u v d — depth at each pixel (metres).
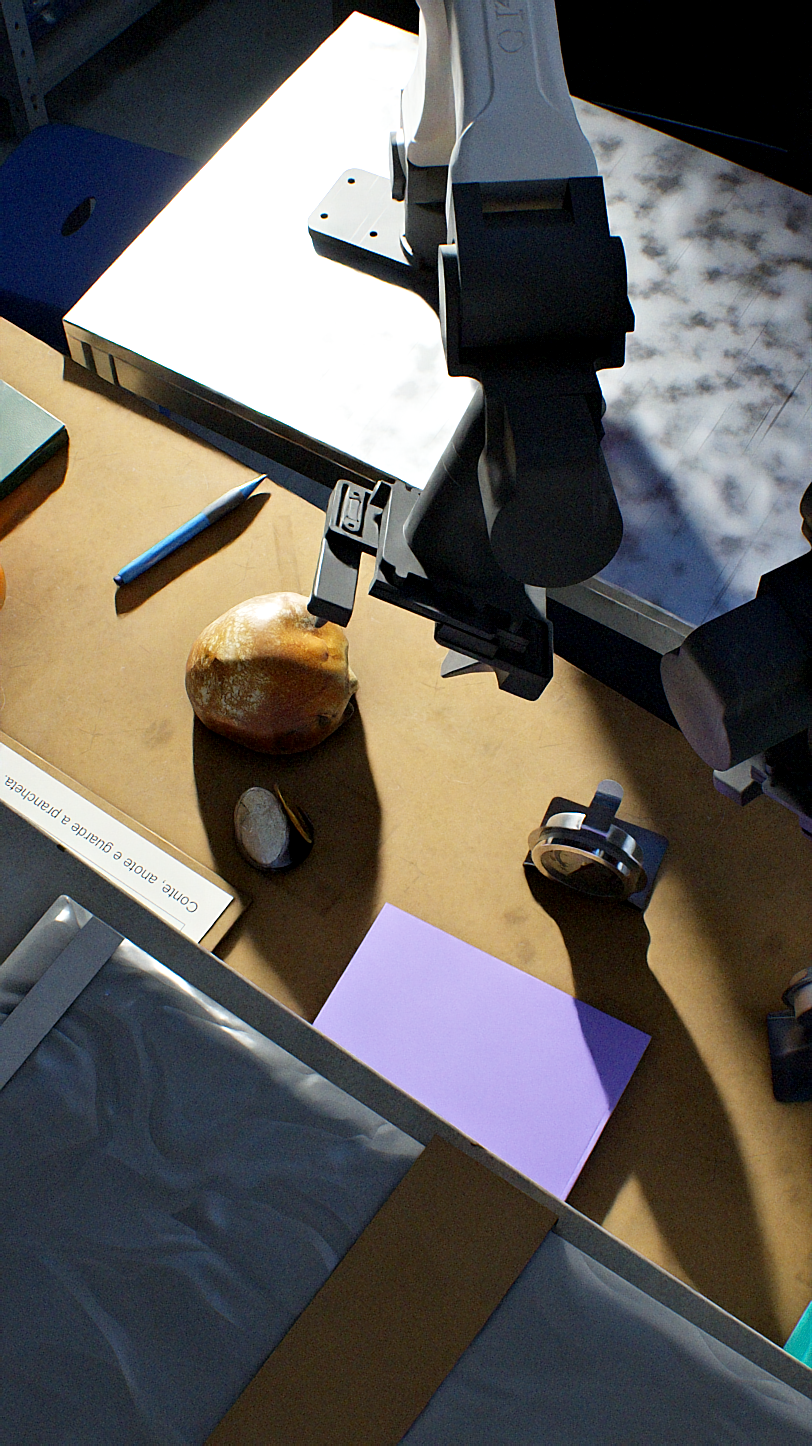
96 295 1.222
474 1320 0.447
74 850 1.040
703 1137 0.963
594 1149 0.960
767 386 1.181
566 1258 0.456
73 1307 0.450
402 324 1.206
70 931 0.500
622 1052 0.976
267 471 2.175
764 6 2.308
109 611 1.123
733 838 1.047
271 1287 0.452
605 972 1.009
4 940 0.510
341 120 1.303
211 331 1.205
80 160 2.025
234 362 1.192
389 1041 0.980
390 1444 0.432
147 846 1.041
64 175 2.014
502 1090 0.967
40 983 0.492
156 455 1.180
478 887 1.034
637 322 1.207
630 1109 0.971
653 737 1.079
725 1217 0.941
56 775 1.065
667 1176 0.953
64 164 2.023
